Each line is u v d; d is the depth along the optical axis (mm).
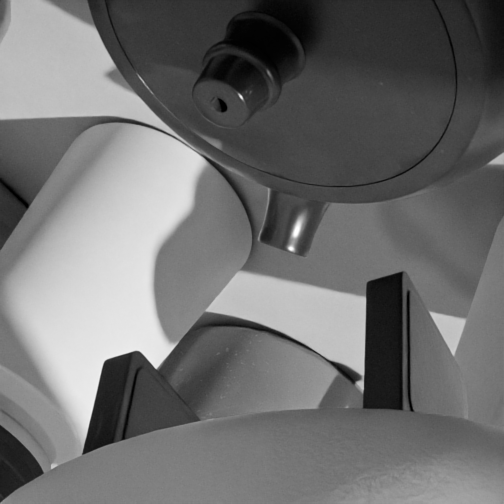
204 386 334
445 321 300
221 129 196
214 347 344
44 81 299
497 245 242
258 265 322
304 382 334
